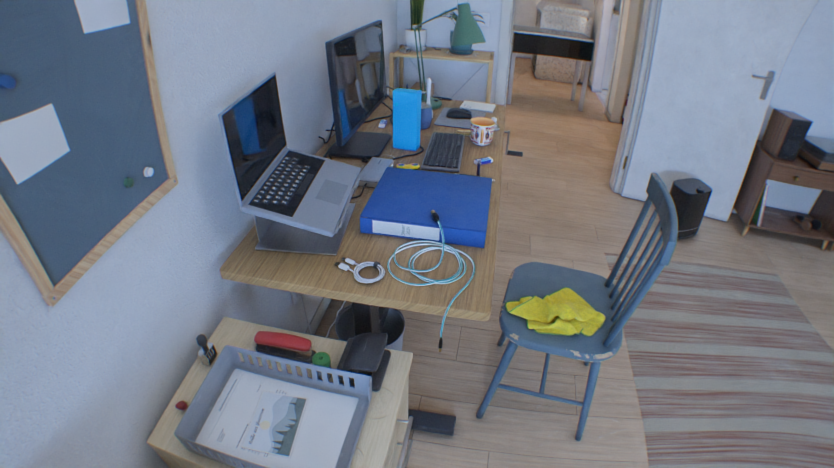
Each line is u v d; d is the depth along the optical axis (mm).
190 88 862
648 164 2688
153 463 829
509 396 1619
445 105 2003
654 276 1028
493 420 1533
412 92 1461
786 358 1676
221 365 916
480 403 1595
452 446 1447
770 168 2196
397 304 967
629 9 3445
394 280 1016
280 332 1061
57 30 490
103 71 588
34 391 530
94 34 550
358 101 1417
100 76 585
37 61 471
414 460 1401
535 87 4936
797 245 2478
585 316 1306
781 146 2141
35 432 534
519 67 5727
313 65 1497
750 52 2040
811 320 1883
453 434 1487
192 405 803
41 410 542
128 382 760
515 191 2881
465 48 2386
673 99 2393
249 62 1082
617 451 1398
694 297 2052
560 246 2401
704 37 2105
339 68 1224
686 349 1770
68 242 577
